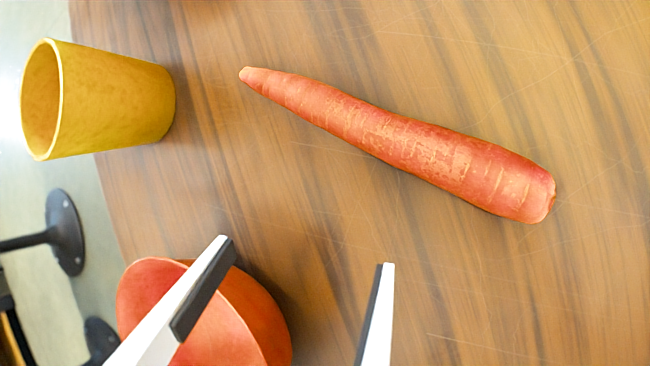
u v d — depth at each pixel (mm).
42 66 191
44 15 1372
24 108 192
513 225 156
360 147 170
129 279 200
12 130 1639
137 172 269
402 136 153
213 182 233
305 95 175
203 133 233
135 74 208
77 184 1297
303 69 196
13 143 1643
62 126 164
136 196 273
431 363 181
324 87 175
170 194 254
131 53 261
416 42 167
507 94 151
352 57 183
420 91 170
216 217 236
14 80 1589
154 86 222
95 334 1356
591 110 134
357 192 190
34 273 1682
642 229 127
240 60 214
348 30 182
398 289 186
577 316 144
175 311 79
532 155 149
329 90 173
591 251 140
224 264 97
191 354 239
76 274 1373
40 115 202
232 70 217
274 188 213
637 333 129
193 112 235
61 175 1361
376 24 175
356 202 191
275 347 174
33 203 1558
